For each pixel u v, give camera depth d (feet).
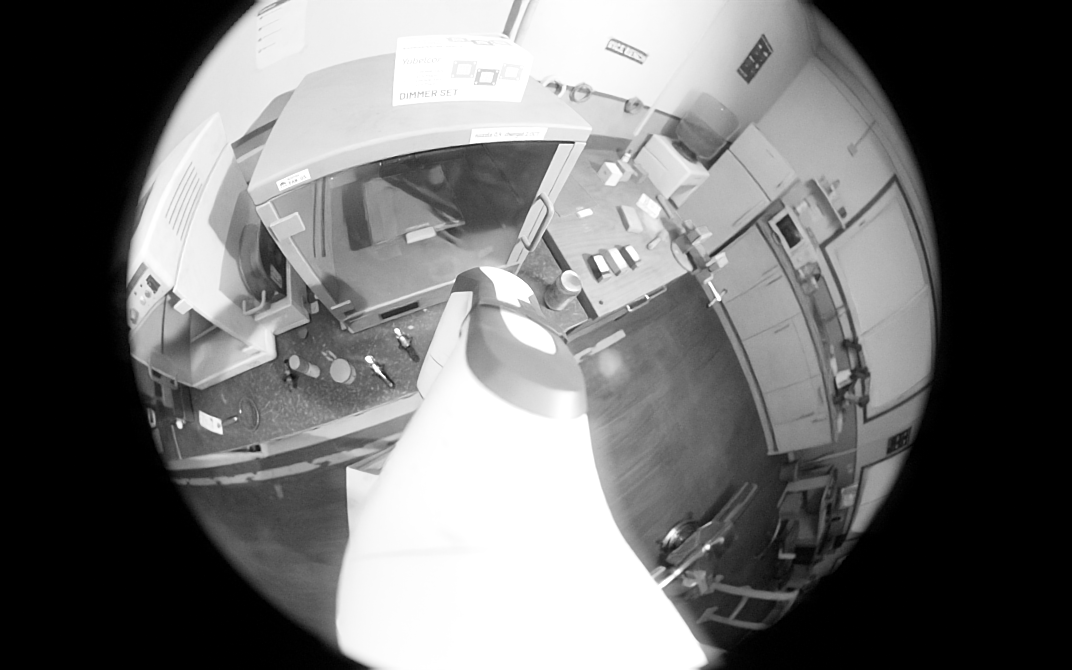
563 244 2.649
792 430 4.621
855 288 3.413
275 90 0.866
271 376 1.319
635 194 3.528
